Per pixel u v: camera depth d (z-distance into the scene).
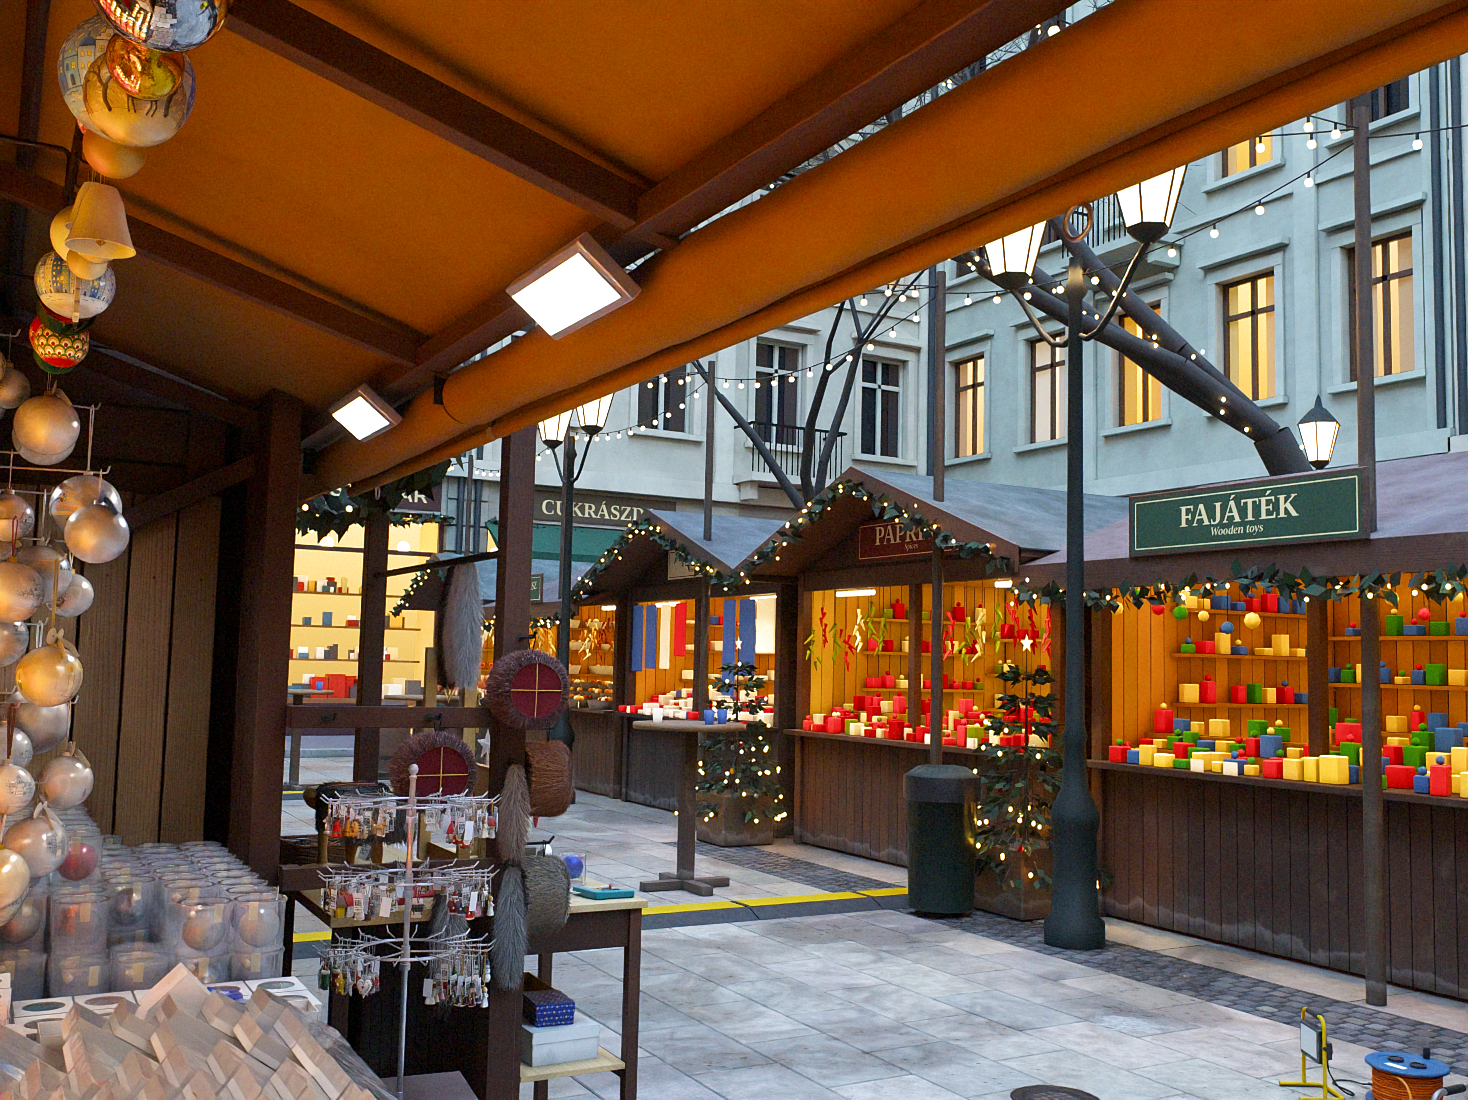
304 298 2.352
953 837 8.061
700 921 7.730
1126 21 1.001
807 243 1.410
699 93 1.428
